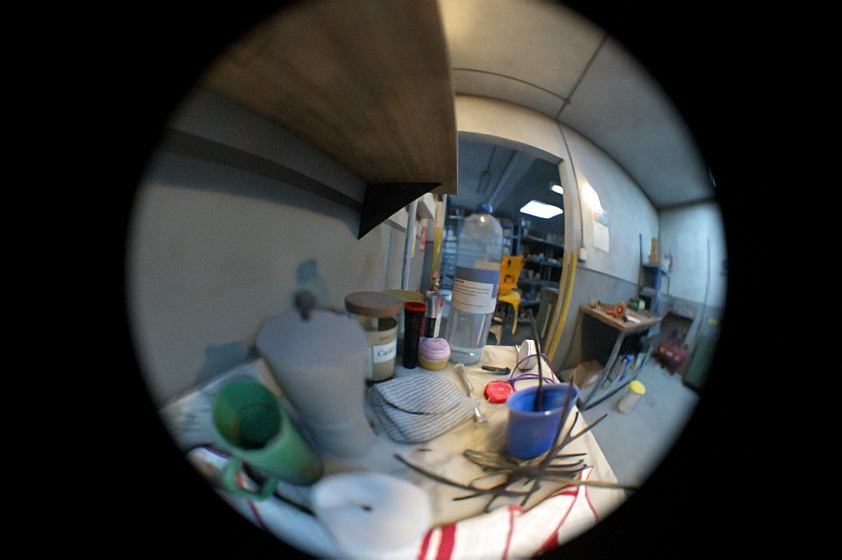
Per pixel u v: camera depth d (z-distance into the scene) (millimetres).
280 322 78
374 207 344
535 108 812
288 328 74
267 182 108
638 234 667
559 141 866
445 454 103
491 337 2420
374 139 169
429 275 1203
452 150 190
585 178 862
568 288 1029
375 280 480
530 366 256
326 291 272
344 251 315
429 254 1190
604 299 926
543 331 1506
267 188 112
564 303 1058
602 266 917
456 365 287
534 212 4556
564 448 51
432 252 1186
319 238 237
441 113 115
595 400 443
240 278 97
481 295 284
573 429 75
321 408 67
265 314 137
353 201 311
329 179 223
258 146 67
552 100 540
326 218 244
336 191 251
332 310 149
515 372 270
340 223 286
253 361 94
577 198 924
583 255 930
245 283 105
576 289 1003
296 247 189
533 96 639
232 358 65
